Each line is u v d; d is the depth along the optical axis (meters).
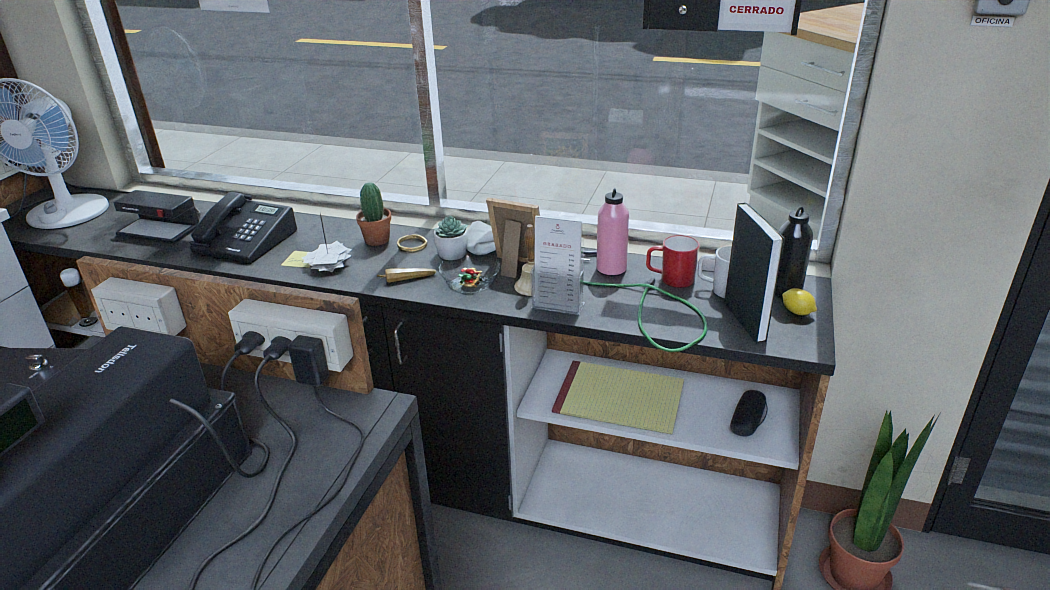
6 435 0.705
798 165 3.479
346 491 0.960
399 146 4.650
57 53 2.105
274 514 0.931
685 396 1.908
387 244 1.955
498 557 2.021
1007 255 1.609
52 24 2.059
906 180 1.593
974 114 1.489
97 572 0.789
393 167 4.365
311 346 1.013
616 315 1.644
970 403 1.812
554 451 2.231
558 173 4.222
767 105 3.438
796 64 3.146
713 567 1.972
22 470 0.726
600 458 2.201
